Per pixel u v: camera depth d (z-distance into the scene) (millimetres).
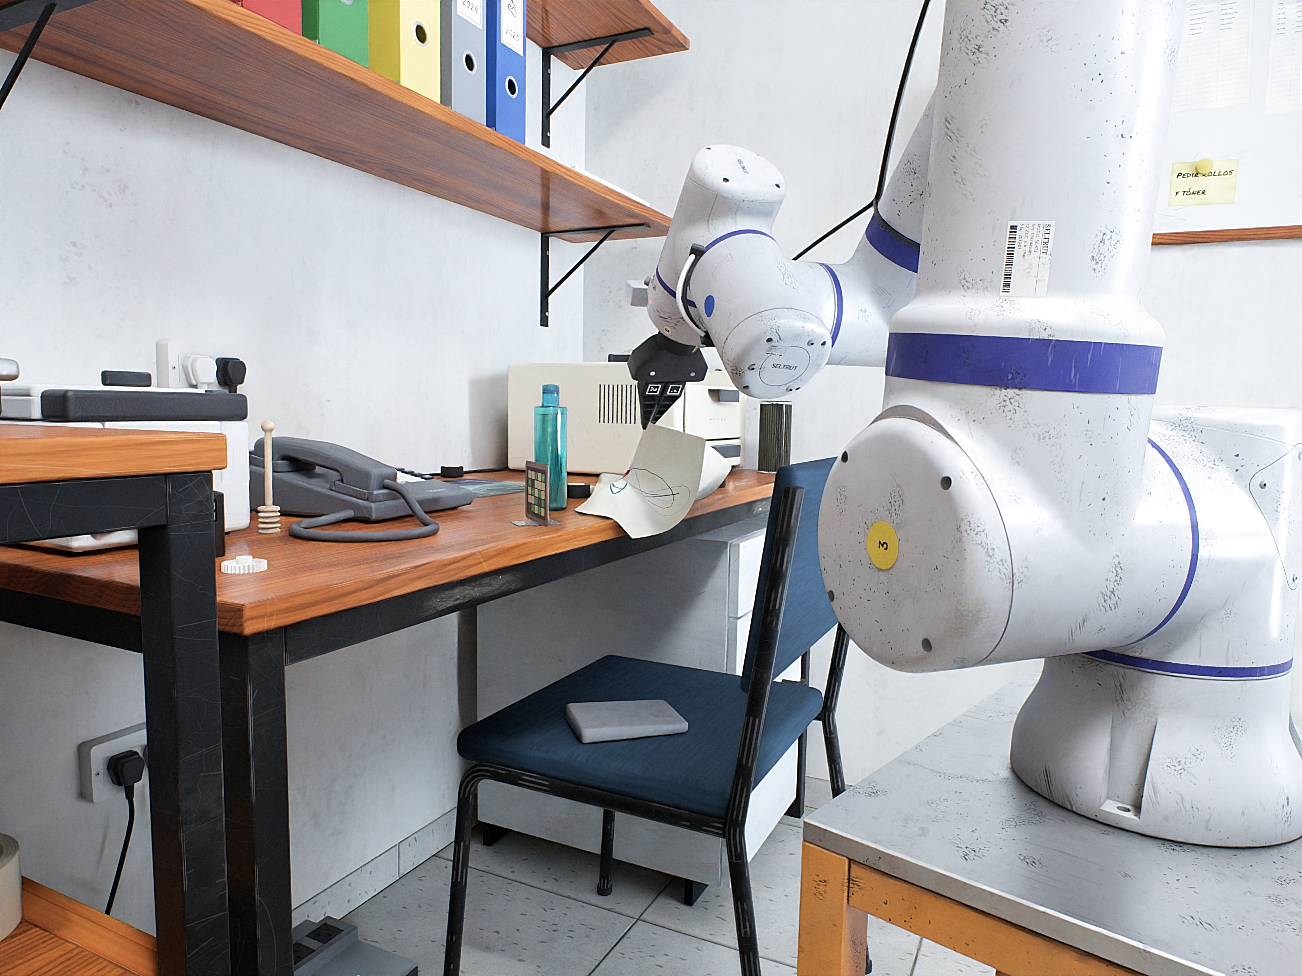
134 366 1076
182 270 1126
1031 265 465
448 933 1126
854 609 547
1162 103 460
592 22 1703
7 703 965
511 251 1779
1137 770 575
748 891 943
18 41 899
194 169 1132
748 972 940
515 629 1627
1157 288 1529
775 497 908
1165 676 564
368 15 1083
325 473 999
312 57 943
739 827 941
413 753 1595
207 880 517
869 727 1824
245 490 820
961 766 667
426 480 1075
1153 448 535
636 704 1173
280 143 1251
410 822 1599
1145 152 458
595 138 1999
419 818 1621
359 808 1477
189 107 1100
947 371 484
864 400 1774
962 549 458
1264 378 1470
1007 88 460
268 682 569
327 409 1362
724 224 828
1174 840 551
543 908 1493
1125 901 483
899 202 773
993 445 473
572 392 1571
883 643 521
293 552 731
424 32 1104
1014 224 465
